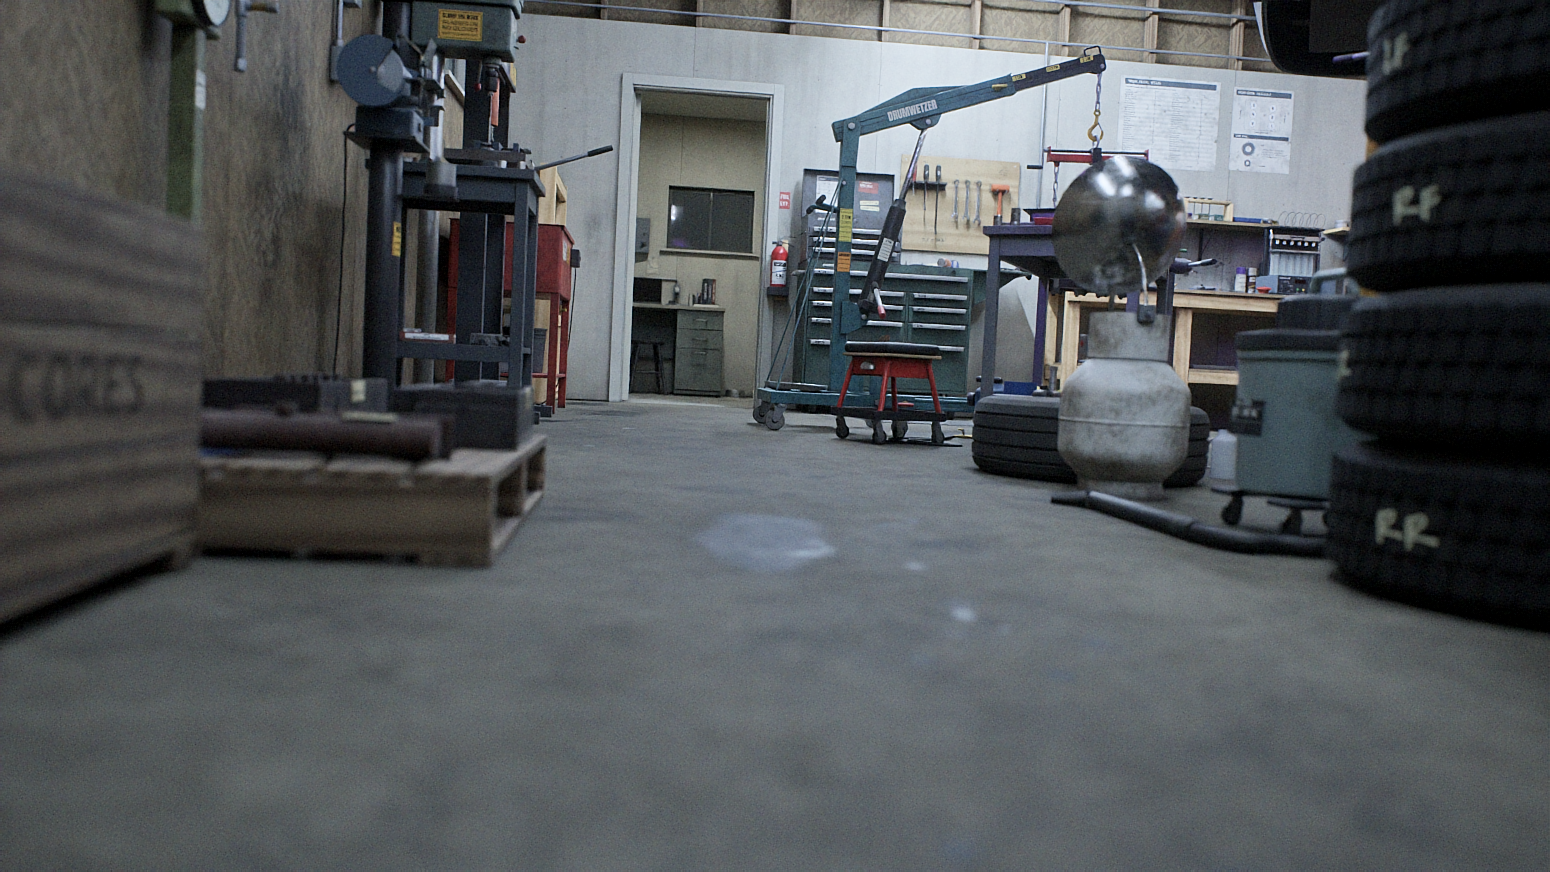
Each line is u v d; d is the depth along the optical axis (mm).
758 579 1526
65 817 670
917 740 888
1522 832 759
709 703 958
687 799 745
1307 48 4824
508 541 1713
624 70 7523
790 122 7651
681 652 1122
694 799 745
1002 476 3323
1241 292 7456
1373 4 3824
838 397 5172
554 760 804
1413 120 1601
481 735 849
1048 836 713
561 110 7495
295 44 3277
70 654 1009
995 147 7801
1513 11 1435
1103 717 973
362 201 4100
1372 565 1596
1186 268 5608
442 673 1007
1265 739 934
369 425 1575
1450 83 1508
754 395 7787
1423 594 1528
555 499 2274
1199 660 1194
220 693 919
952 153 7773
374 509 1490
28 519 1035
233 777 744
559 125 7498
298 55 3309
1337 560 1690
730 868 646
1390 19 1627
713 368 9799
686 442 4092
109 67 2183
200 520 1469
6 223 979
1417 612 1524
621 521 2010
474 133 4632
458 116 5966
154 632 1099
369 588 1348
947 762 841
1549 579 1401
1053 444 3179
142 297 1246
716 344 9791
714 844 677
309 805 705
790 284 7705
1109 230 2892
